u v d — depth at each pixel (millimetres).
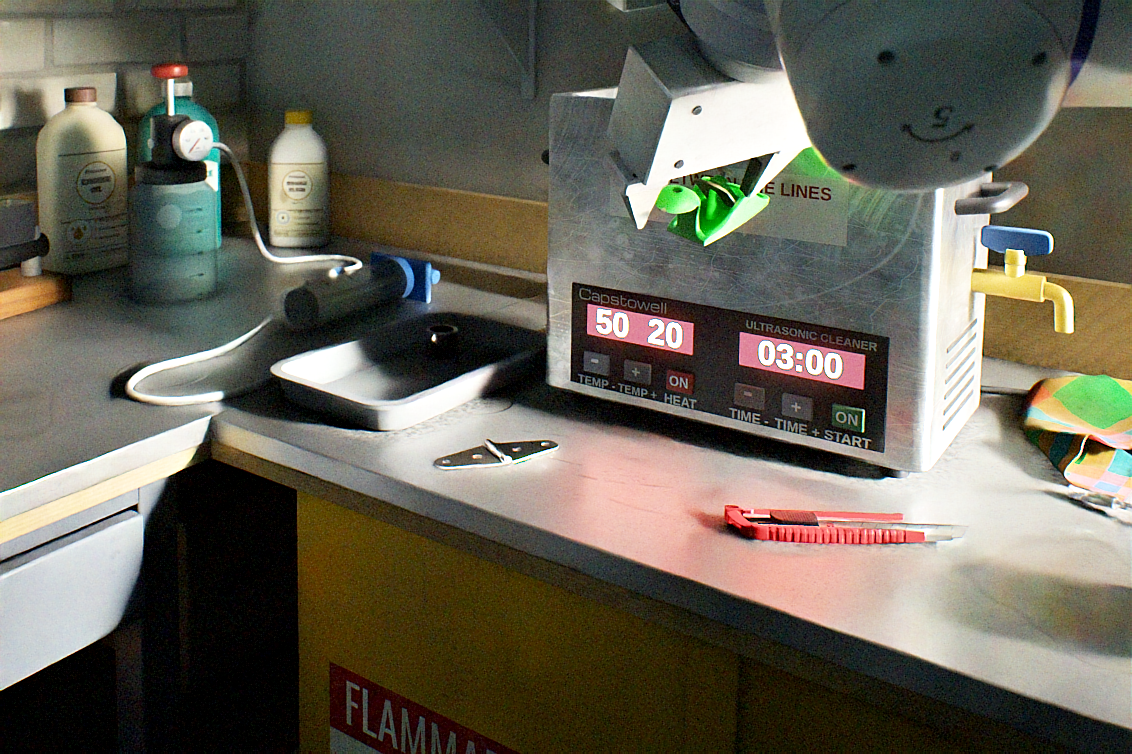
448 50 1588
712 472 883
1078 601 700
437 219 1582
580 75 1465
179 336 1211
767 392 908
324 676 977
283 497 1313
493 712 869
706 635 720
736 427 928
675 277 947
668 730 778
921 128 446
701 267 933
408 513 862
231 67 1805
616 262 977
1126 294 1087
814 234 877
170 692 1003
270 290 1396
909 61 422
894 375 853
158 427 963
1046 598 704
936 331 841
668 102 641
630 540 773
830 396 880
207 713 1196
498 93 1544
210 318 1277
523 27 1487
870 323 859
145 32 1673
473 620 873
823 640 673
